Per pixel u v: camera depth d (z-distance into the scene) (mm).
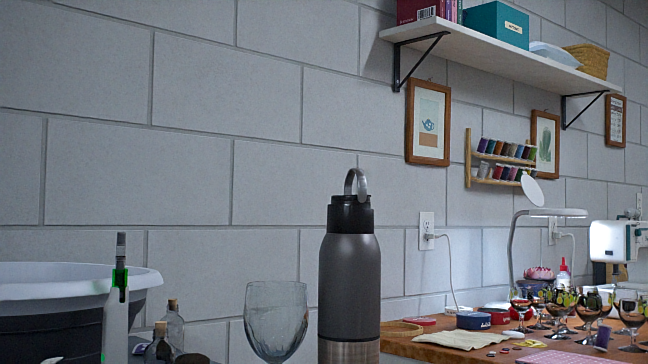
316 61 1587
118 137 1217
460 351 1360
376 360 704
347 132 1659
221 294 1372
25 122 1099
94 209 1180
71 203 1151
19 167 1090
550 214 1794
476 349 1383
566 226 2525
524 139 2303
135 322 1231
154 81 1273
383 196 1752
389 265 1762
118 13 1224
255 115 1449
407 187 1826
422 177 1876
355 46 1689
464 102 2046
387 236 1759
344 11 1663
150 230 1259
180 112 1313
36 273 1037
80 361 788
